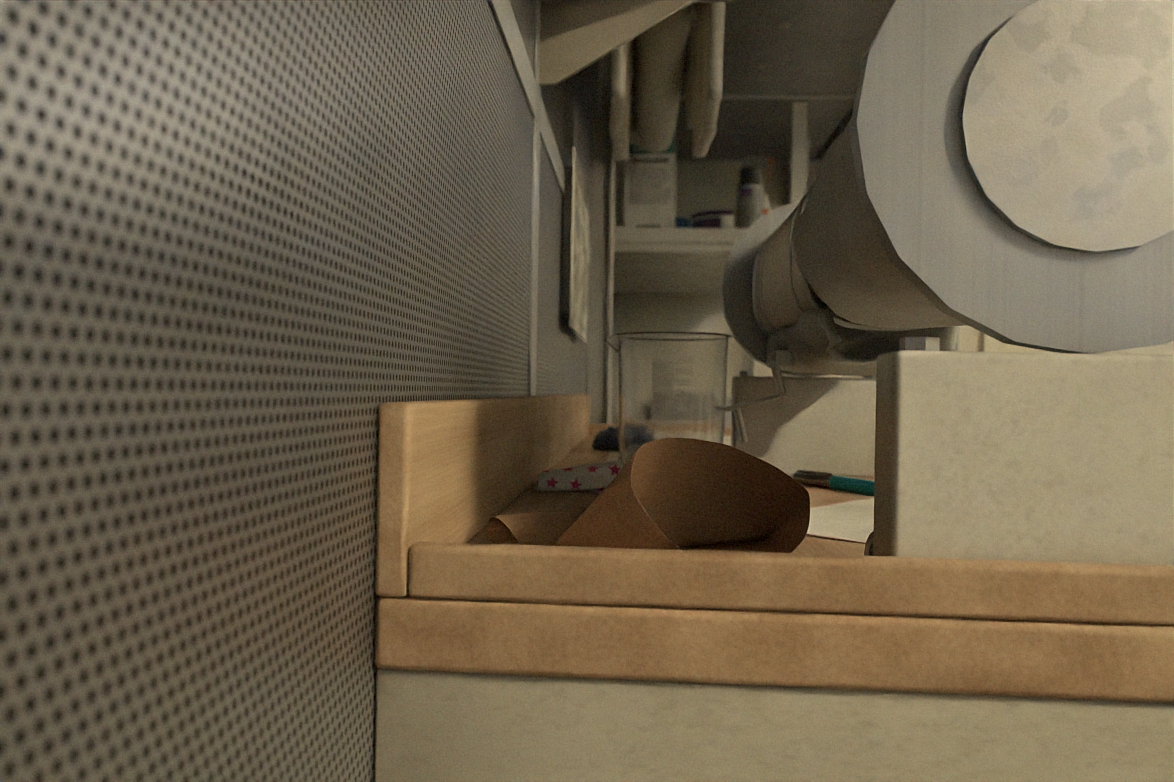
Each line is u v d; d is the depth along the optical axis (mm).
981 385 333
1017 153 337
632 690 337
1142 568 321
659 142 1842
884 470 348
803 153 2001
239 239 222
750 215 2078
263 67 234
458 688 342
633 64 1537
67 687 158
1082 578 321
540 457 805
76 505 159
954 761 328
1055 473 331
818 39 1904
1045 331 340
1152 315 337
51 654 153
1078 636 321
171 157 189
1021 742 326
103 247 166
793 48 1956
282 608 254
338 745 304
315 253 274
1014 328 341
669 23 1246
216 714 215
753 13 1780
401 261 373
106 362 168
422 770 343
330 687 295
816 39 1904
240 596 227
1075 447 331
